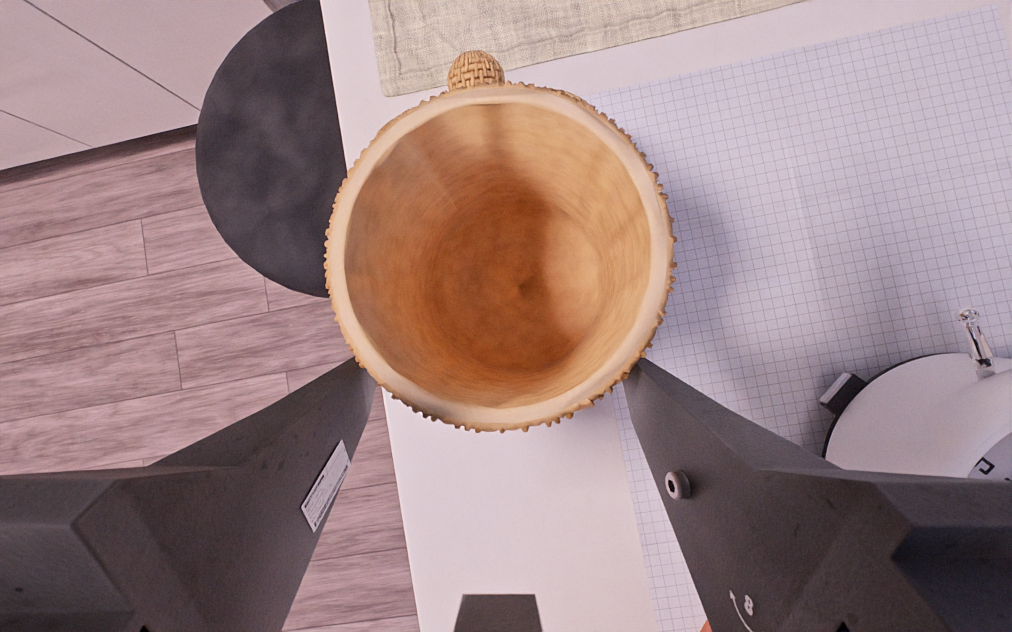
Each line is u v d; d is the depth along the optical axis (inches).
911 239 7.38
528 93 3.93
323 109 16.12
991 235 7.27
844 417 6.84
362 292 4.33
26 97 30.36
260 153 16.27
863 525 2.04
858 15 7.66
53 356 41.07
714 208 7.71
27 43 26.01
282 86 16.32
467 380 5.15
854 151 7.54
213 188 16.37
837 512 2.18
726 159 7.74
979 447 5.00
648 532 7.54
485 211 7.27
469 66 5.83
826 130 7.60
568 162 4.87
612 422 7.70
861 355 7.36
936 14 7.54
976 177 7.33
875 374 7.33
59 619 2.00
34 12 24.11
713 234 7.69
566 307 7.49
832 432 6.96
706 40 7.89
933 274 7.32
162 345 40.08
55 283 41.44
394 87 8.36
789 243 7.56
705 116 7.81
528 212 7.37
